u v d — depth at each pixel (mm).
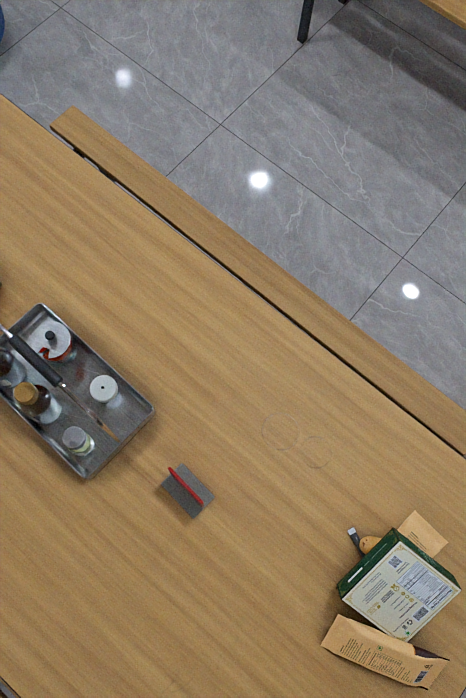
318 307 1467
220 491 1019
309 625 959
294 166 2108
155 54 2241
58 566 974
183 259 1153
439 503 1026
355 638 909
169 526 999
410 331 1928
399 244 2025
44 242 1154
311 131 2156
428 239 2035
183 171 2086
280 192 2073
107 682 924
